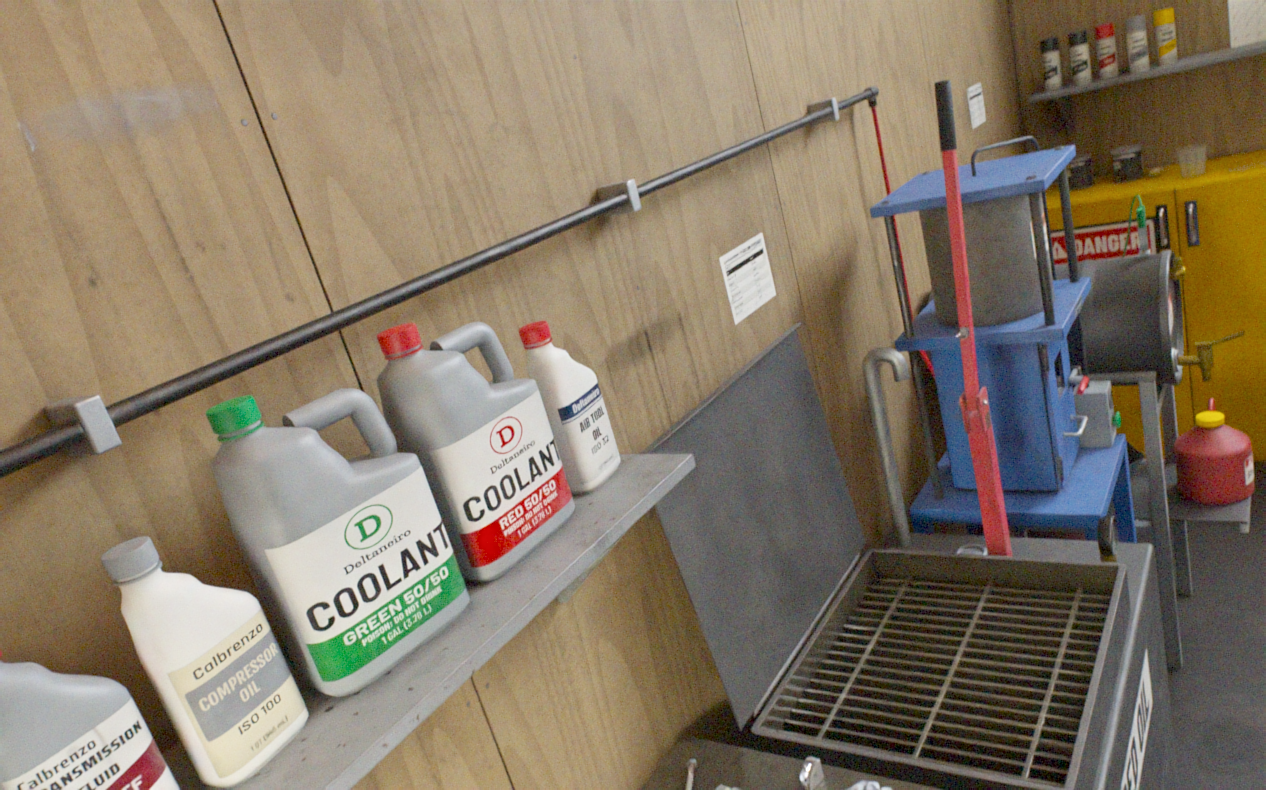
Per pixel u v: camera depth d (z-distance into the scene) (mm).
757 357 1785
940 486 2325
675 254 1699
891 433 2558
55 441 788
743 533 1676
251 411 856
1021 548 2085
